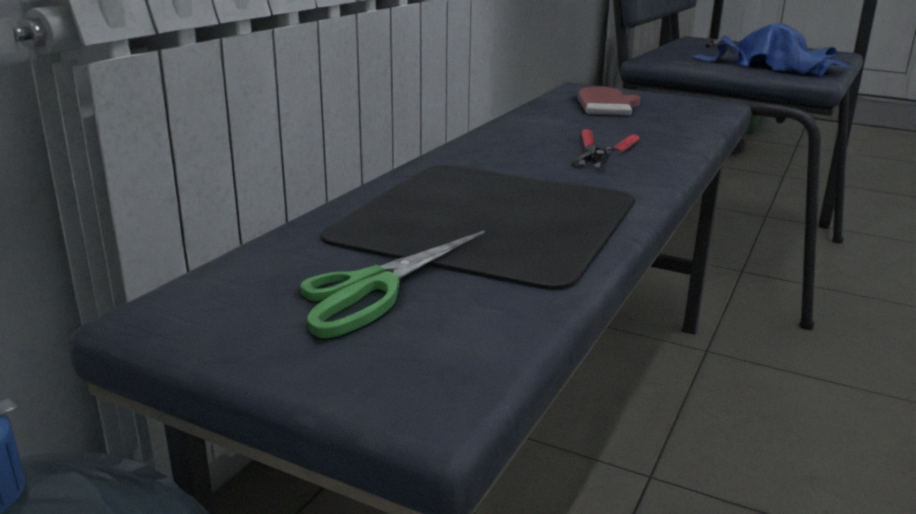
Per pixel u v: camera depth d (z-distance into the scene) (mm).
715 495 1096
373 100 1053
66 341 825
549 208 870
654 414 1273
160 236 764
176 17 732
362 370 568
